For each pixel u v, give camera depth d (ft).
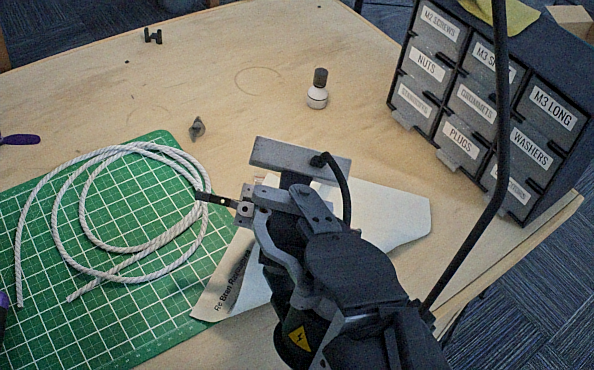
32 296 1.731
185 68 2.728
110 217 2.017
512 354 4.858
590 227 6.159
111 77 2.614
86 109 2.431
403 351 0.894
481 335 4.980
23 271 1.792
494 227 2.235
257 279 1.781
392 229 2.072
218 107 2.545
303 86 2.735
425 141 2.561
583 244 5.951
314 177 1.555
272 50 2.929
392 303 1.086
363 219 2.095
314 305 1.151
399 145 2.517
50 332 1.651
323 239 1.194
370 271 1.143
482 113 2.202
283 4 3.305
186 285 1.861
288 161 1.542
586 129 1.790
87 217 2.001
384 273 1.151
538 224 2.278
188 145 2.347
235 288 1.876
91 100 2.478
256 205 1.355
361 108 2.671
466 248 1.450
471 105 2.237
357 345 0.990
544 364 4.802
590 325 5.160
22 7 8.057
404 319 1.048
